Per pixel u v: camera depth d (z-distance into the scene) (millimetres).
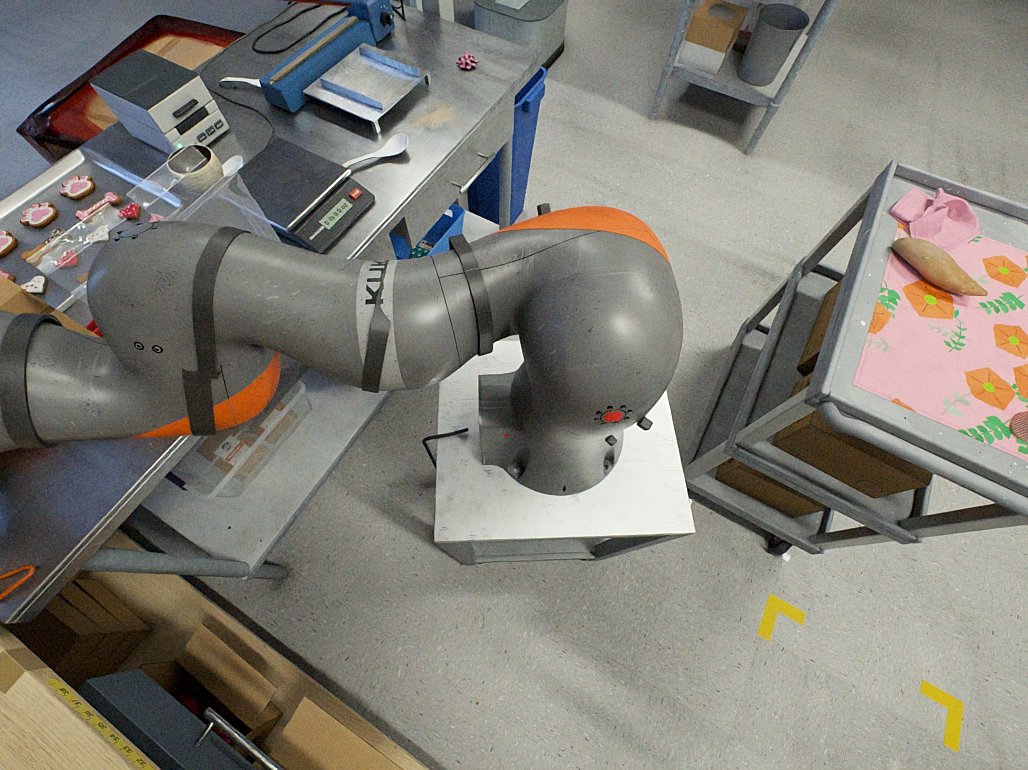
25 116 2434
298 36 1228
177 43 1893
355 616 1425
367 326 402
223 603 1437
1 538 668
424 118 1086
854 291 907
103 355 439
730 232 2132
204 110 990
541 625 1420
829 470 1103
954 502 1599
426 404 1738
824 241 1275
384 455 1650
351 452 1654
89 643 1052
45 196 960
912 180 1081
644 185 2260
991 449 796
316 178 924
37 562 655
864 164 2343
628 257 408
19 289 593
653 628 1420
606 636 1409
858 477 1063
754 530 1551
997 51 2793
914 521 1035
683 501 752
